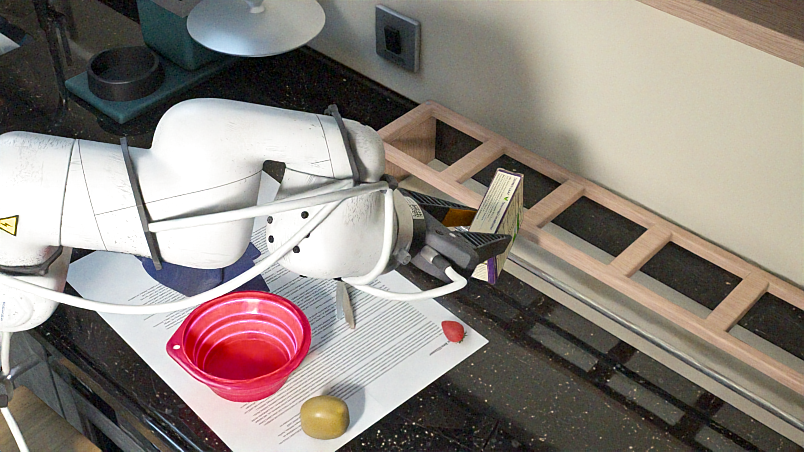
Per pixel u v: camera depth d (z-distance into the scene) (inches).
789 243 43.29
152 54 59.74
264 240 50.51
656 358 45.11
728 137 42.82
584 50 45.77
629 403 43.27
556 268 49.31
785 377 39.81
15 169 28.38
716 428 42.36
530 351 45.37
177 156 29.42
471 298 47.78
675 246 47.15
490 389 43.72
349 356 44.95
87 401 49.05
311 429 40.67
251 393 42.02
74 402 50.52
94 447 47.09
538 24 46.85
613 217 48.84
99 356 44.76
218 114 29.70
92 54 63.03
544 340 45.88
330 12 56.53
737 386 42.07
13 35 66.42
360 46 56.19
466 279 34.50
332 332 46.00
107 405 47.12
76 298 29.47
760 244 44.34
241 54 50.30
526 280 48.66
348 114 58.69
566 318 46.92
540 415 42.72
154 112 58.54
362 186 29.86
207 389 43.44
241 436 41.64
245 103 30.54
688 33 41.71
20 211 28.53
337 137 30.42
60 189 28.63
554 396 43.49
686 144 44.45
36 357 51.17
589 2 44.32
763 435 42.13
